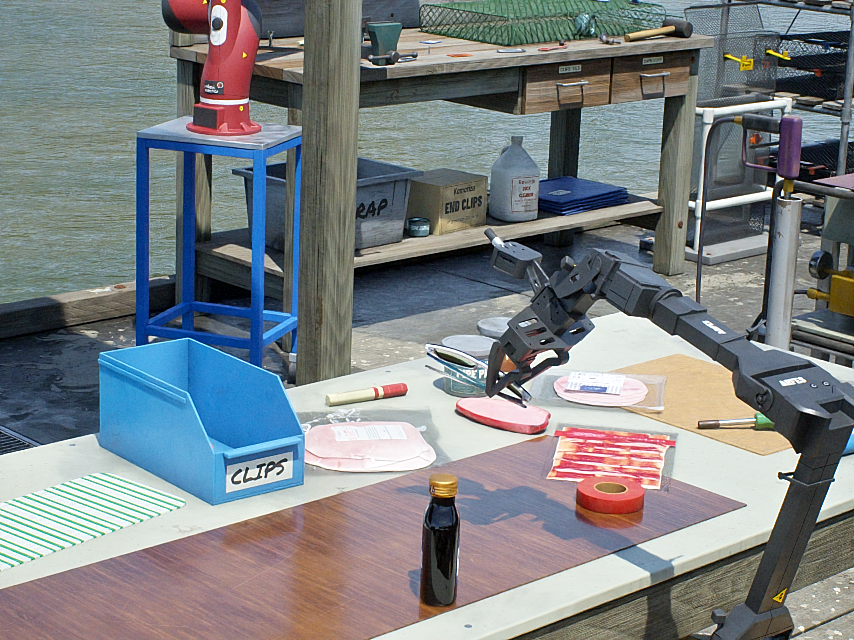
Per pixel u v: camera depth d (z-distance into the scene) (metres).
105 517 2.405
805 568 2.557
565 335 2.316
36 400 5.618
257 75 6.052
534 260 2.314
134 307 6.517
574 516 2.472
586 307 2.289
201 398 2.706
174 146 5.482
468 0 7.204
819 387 2.042
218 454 2.451
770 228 4.899
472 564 2.308
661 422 2.859
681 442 2.775
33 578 2.222
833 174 8.594
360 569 2.280
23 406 5.561
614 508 2.482
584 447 2.724
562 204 7.096
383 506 2.479
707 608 2.422
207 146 5.450
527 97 6.573
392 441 2.651
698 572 2.391
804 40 8.089
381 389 2.907
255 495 2.504
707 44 7.125
